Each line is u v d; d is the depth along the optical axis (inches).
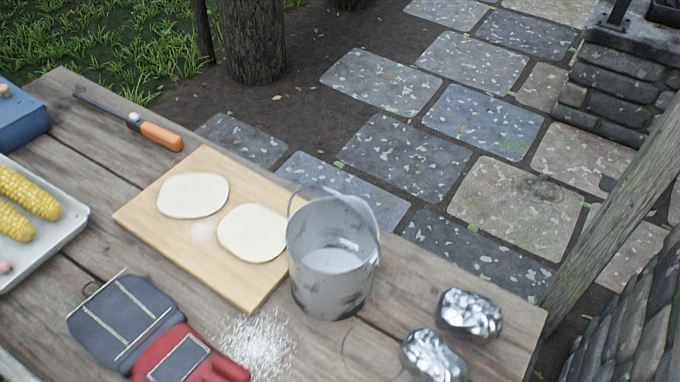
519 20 117.73
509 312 31.71
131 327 29.49
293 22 115.01
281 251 33.64
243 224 34.50
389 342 30.18
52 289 32.12
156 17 115.39
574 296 55.56
